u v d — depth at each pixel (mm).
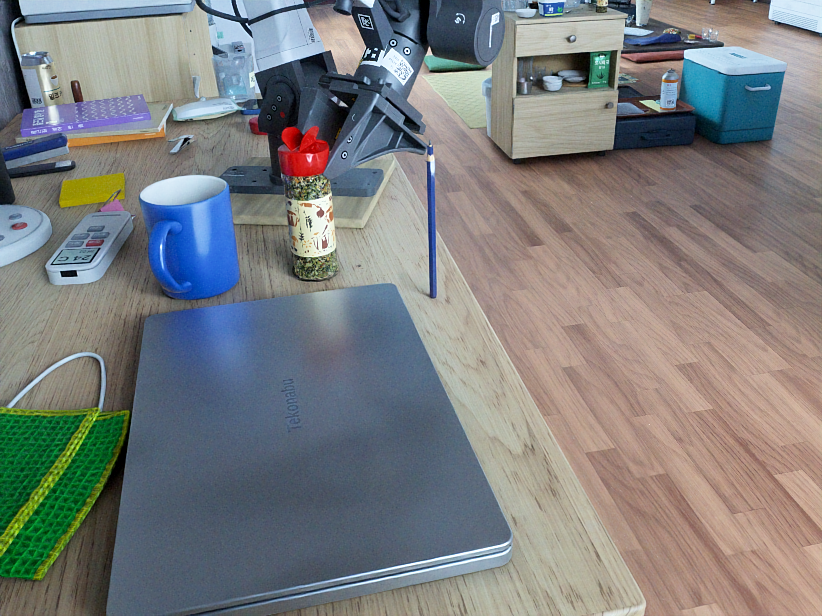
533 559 430
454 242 2540
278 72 832
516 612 399
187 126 1217
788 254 2391
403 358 580
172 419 522
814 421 1670
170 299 711
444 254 778
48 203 939
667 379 1826
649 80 4408
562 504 466
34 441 519
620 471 1552
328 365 575
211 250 688
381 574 405
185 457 487
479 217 2717
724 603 1263
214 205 674
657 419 1695
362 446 492
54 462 497
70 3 1358
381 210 885
